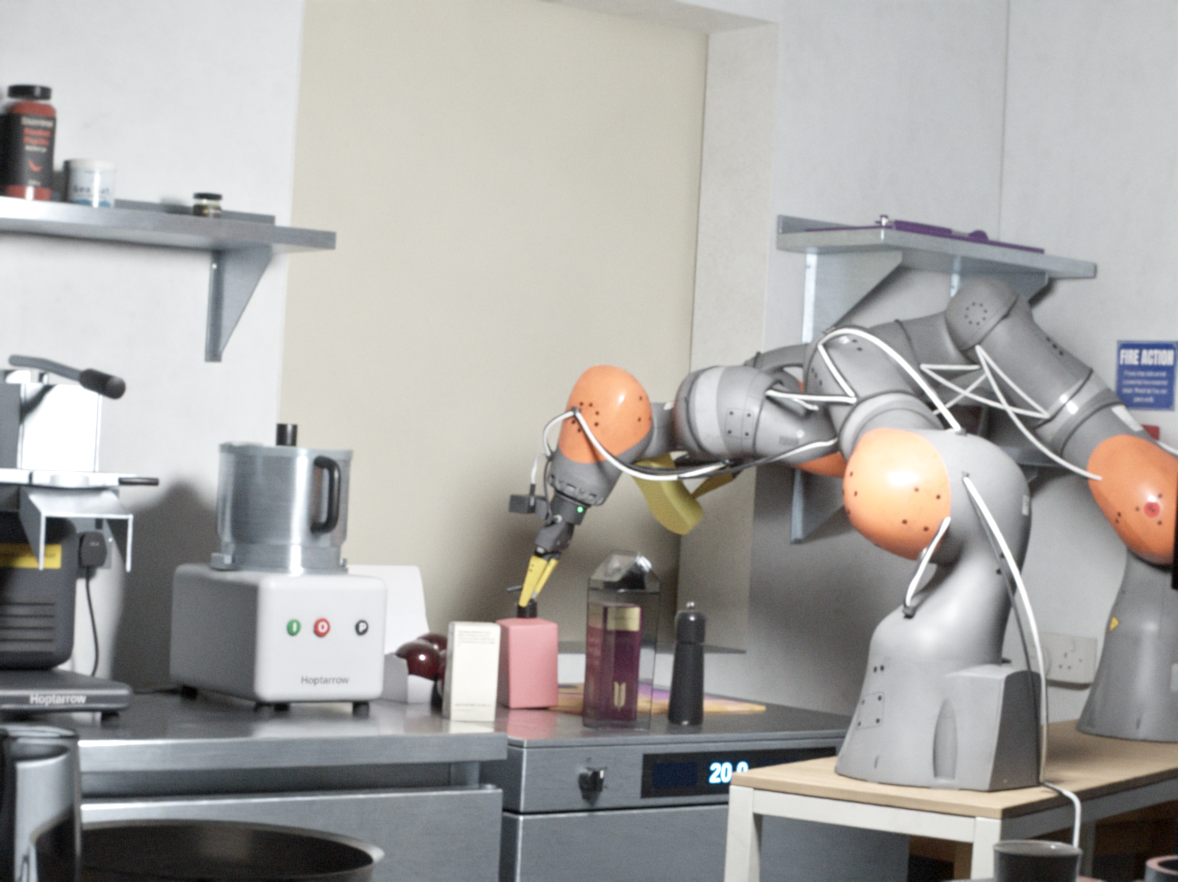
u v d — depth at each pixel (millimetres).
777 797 3062
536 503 3709
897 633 3090
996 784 3030
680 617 3610
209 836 1740
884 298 4601
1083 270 4523
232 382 3768
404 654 3697
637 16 4405
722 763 3524
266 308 3793
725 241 4506
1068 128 4631
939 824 2943
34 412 3044
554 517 3646
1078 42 4608
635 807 3461
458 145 4255
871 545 4630
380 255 4177
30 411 3041
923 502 3040
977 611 3074
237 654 3374
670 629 4637
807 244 4349
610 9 4350
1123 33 4517
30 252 3538
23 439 3038
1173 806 4318
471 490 4333
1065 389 3837
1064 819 3079
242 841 1741
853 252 4383
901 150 4600
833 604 4582
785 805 3056
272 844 1737
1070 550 4630
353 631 3413
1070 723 3994
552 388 4423
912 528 3052
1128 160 4512
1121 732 3770
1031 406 3864
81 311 3599
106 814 2938
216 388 3751
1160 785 3382
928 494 3040
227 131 3723
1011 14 4747
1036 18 4694
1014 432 4747
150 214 3433
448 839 3252
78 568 3583
